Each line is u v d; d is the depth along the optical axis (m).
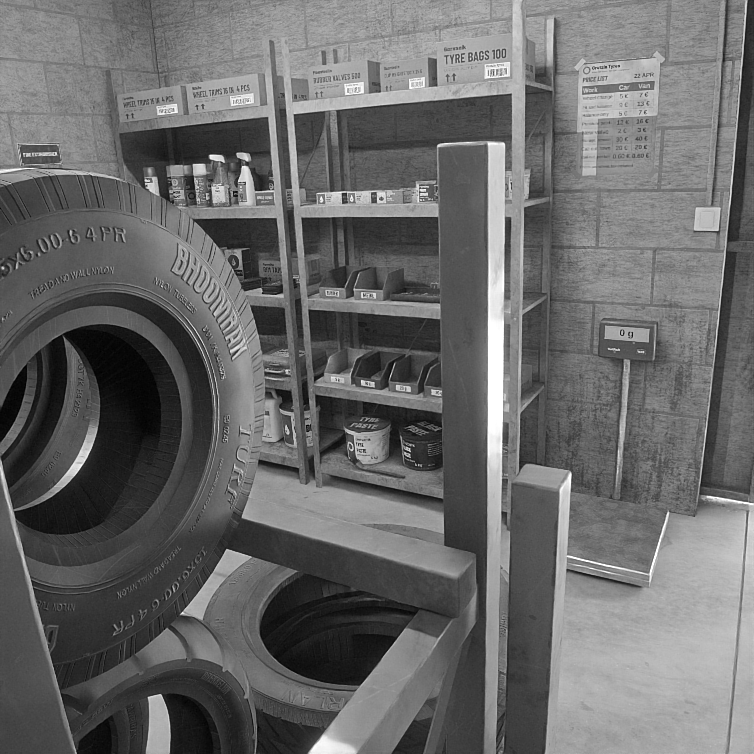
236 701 0.796
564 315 2.866
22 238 0.393
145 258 0.474
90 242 0.432
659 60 2.404
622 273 2.697
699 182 2.463
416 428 3.144
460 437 0.552
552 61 2.585
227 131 3.452
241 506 0.613
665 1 2.343
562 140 2.661
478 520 0.566
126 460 0.644
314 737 0.956
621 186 2.603
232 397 0.575
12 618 0.191
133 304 0.483
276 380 3.215
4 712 0.192
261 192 3.025
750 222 2.611
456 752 0.659
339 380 3.089
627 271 2.685
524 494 0.537
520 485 0.537
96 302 0.458
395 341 3.320
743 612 2.224
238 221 3.586
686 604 2.286
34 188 0.403
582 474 3.034
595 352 2.844
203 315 0.533
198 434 0.560
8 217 0.388
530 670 0.585
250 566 1.333
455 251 0.507
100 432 0.594
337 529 0.598
